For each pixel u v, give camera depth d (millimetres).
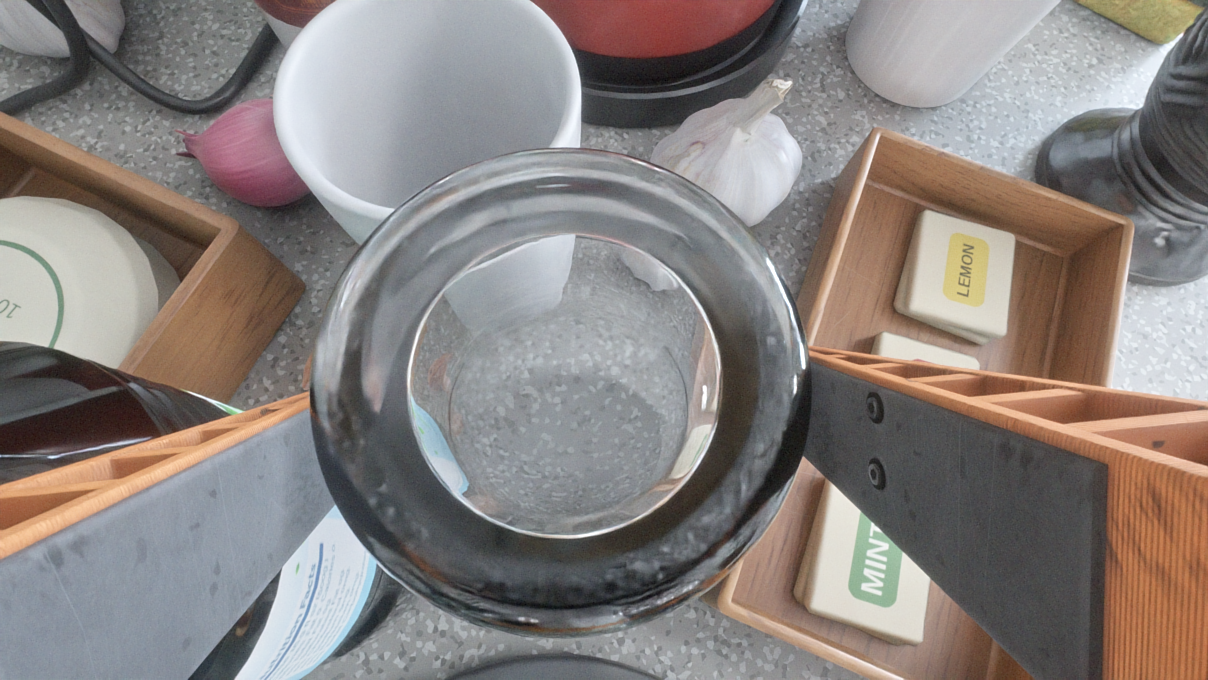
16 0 249
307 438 82
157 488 53
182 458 58
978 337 251
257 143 230
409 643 215
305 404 85
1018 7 234
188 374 210
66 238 212
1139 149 251
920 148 249
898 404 64
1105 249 248
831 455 82
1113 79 309
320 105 184
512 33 190
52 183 258
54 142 210
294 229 263
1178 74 220
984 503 51
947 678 214
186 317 198
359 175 212
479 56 205
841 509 219
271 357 245
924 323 257
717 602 193
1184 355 263
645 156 283
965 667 216
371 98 205
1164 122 230
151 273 219
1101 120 281
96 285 207
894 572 213
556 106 197
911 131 294
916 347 240
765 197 238
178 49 290
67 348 198
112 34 271
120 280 211
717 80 270
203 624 57
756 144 235
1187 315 269
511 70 206
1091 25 320
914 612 210
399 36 194
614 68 265
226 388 232
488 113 230
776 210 277
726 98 284
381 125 216
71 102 278
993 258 254
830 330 254
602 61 262
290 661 118
